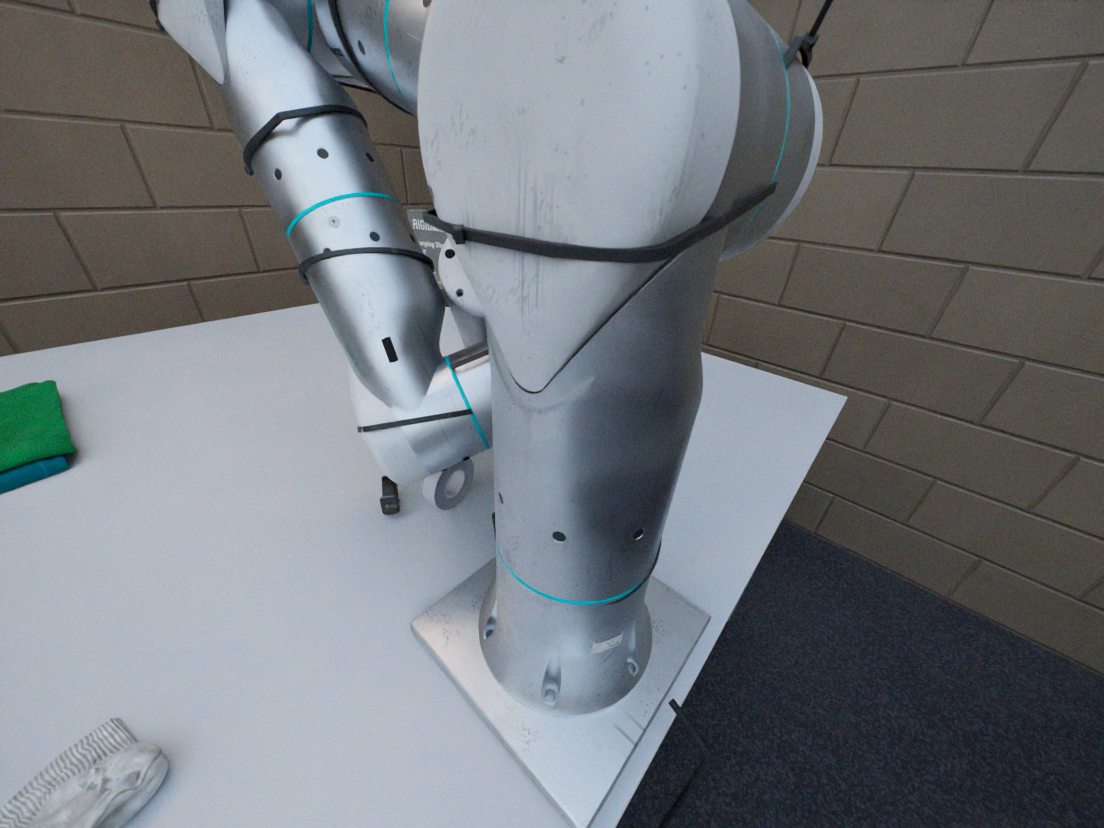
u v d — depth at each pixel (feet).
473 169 0.477
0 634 1.153
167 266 3.984
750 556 1.532
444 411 1.119
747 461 2.054
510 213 0.467
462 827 0.864
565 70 0.365
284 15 1.043
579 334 0.512
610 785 0.895
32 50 3.000
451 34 0.426
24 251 3.319
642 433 0.622
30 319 3.477
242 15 0.966
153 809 0.864
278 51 0.996
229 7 0.959
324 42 1.139
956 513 4.092
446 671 1.102
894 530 4.528
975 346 3.560
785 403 2.621
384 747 0.976
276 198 1.059
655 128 0.343
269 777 0.918
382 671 1.121
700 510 1.731
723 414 2.456
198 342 2.975
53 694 1.034
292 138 1.009
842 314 4.117
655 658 1.137
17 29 2.924
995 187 3.162
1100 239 2.929
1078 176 2.894
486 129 0.444
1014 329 3.369
